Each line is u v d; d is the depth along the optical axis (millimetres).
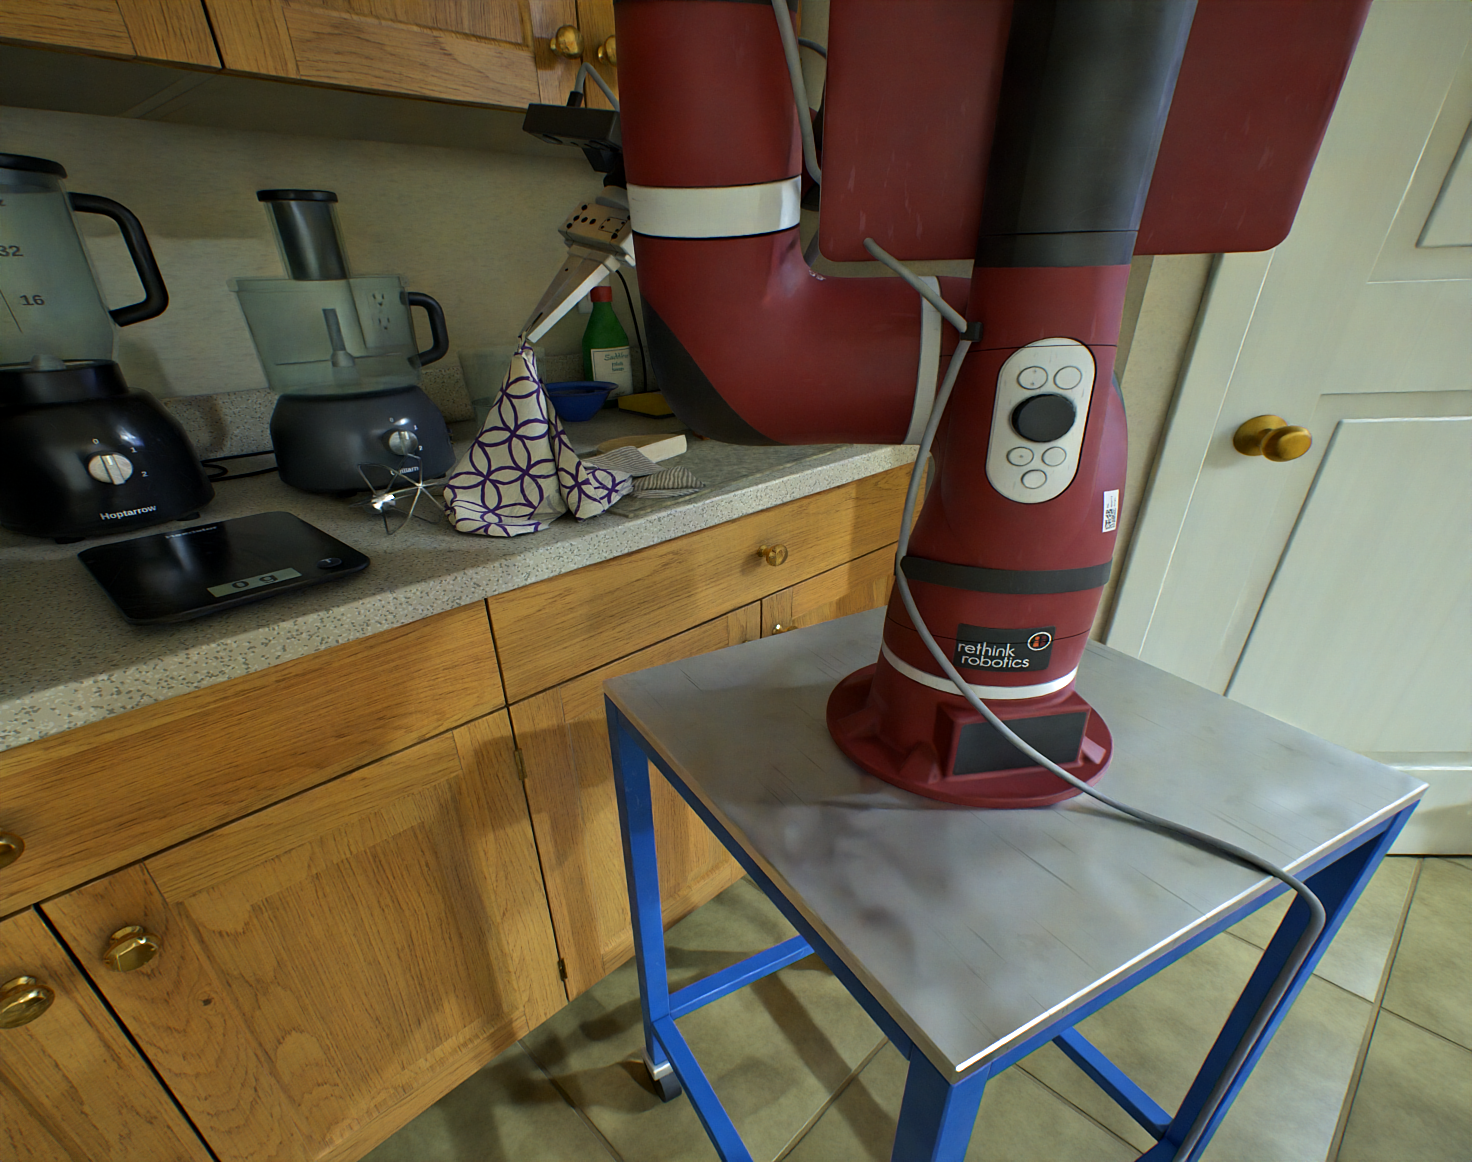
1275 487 1024
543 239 1253
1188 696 637
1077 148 372
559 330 1334
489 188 1165
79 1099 623
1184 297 903
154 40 629
